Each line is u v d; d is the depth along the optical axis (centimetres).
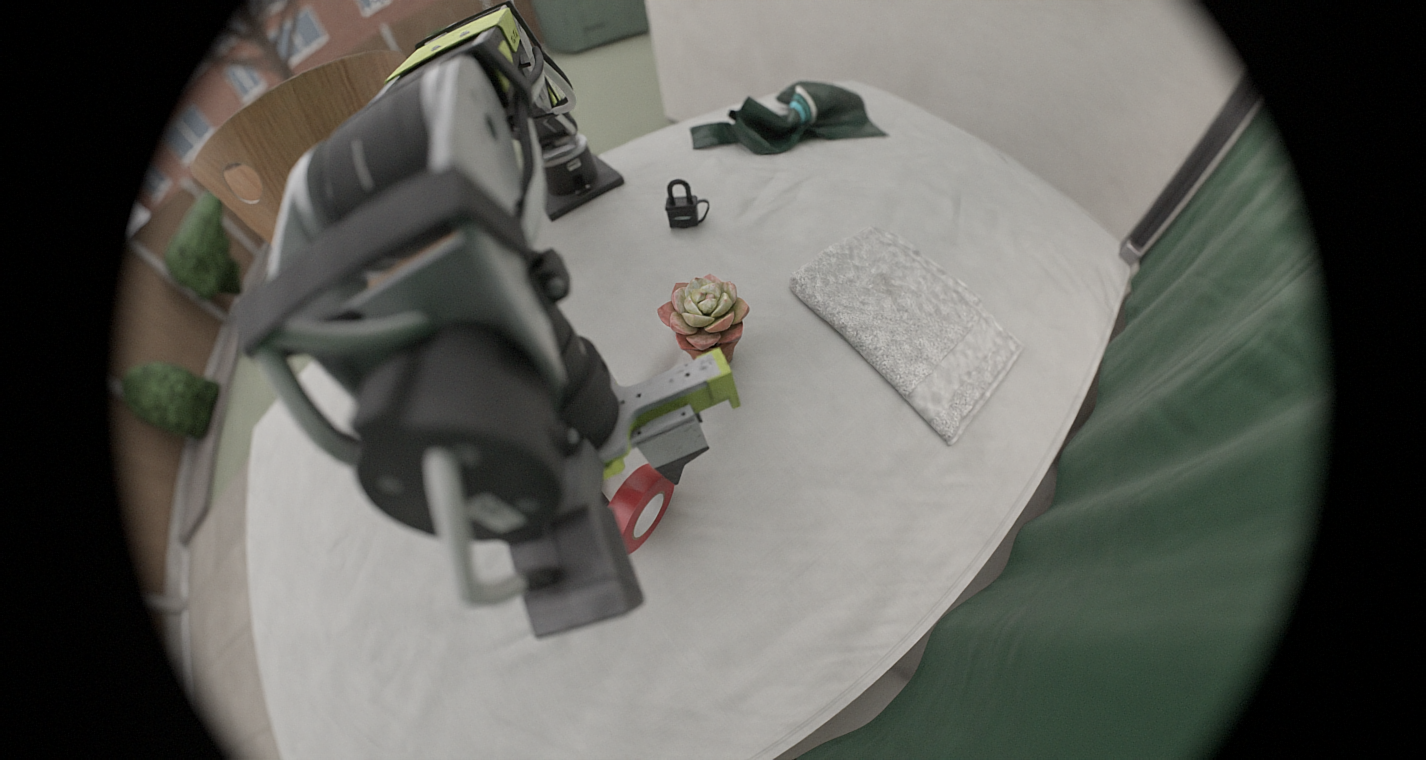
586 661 25.0
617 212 50.9
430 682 22.9
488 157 8.3
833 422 33.6
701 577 28.1
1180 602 6.6
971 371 33.8
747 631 25.8
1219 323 13.4
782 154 56.2
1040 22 43.7
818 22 95.9
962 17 59.0
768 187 51.3
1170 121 32.3
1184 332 18.5
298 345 5.5
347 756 16.6
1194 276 18.4
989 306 38.8
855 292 38.5
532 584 9.6
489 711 22.2
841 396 34.7
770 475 31.7
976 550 26.7
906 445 31.9
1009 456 30.3
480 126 7.9
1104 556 14.5
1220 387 10.7
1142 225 37.7
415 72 10.1
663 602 27.3
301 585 26.2
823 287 38.7
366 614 25.6
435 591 27.5
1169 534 10.1
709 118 65.5
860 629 25.1
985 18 54.3
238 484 114.3
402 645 24.5
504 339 9.7
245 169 15.8
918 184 51.2
